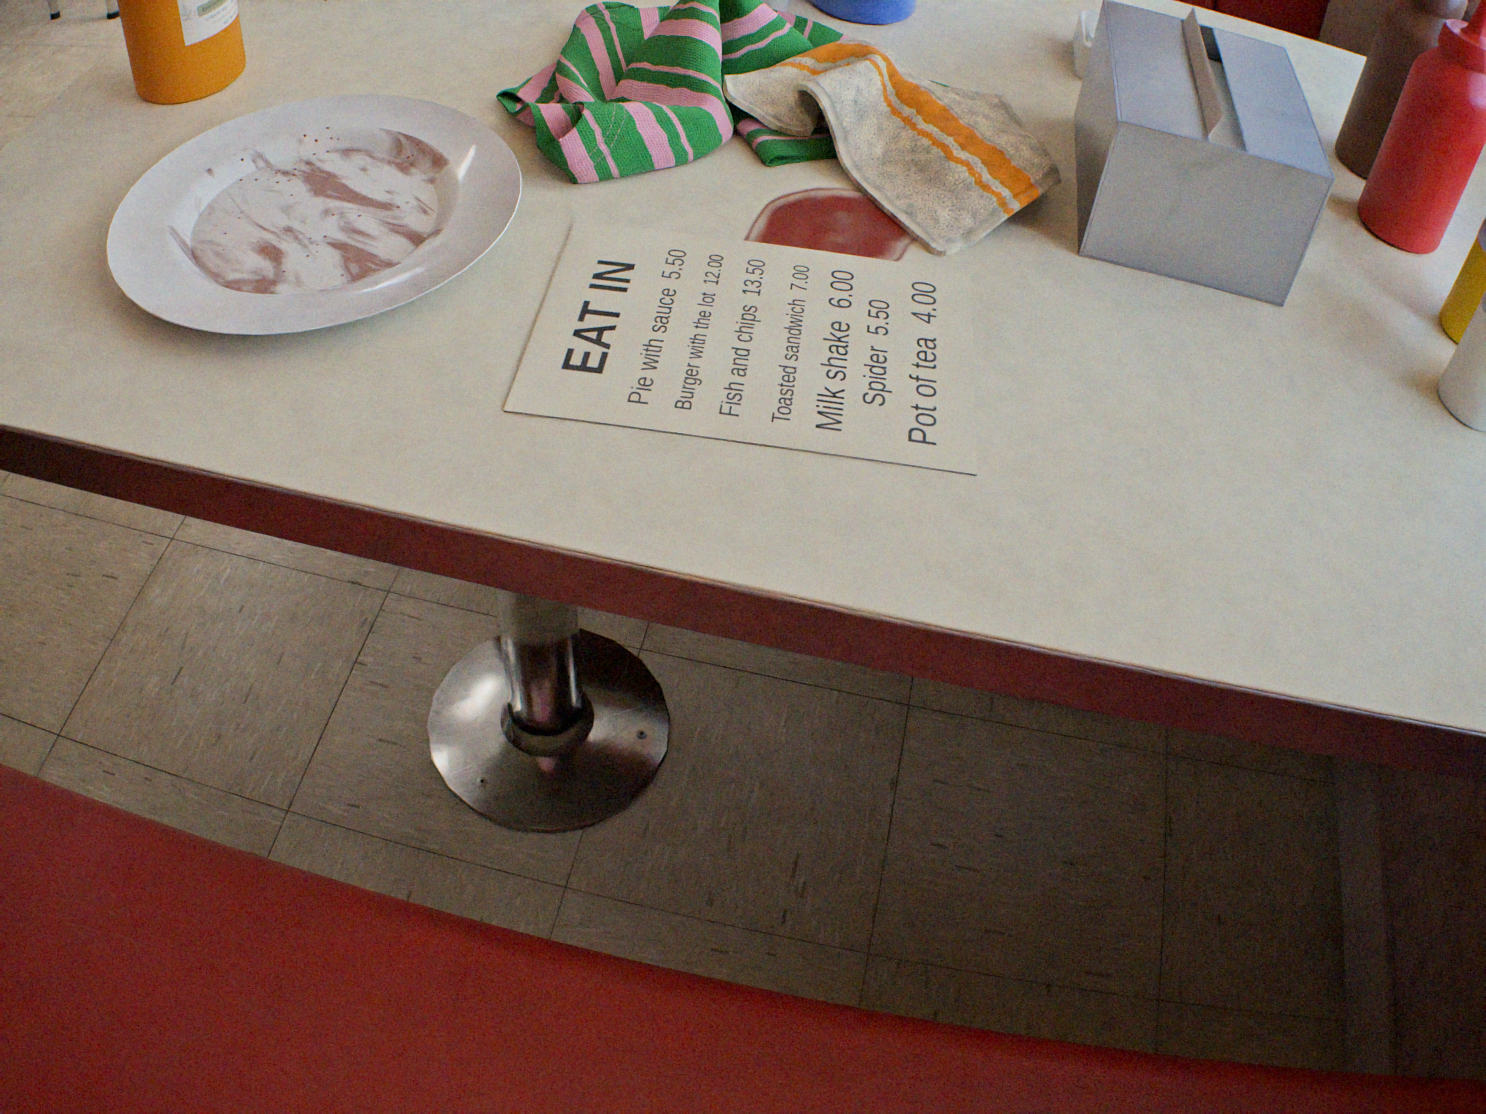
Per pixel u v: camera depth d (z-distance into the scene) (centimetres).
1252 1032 110.8
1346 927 117.8
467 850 119.5
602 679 133.1
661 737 129.5
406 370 56.2
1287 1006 112.7
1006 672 49.8
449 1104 59.7
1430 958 99.7
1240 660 48.6
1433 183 67.4
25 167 67.0
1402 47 69.8
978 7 88.4
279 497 51.3
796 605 49.4
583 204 65.9
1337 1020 111.5
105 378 54.6
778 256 63.8
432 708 129.5
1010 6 89.3
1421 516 55.3
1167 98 62.3
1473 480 57.5
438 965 65.0
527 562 50.9
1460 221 75.8
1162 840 125.5
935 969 114.7
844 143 68.6
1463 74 62.5
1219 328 63.5
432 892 116.0
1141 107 61.1
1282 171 59.4
